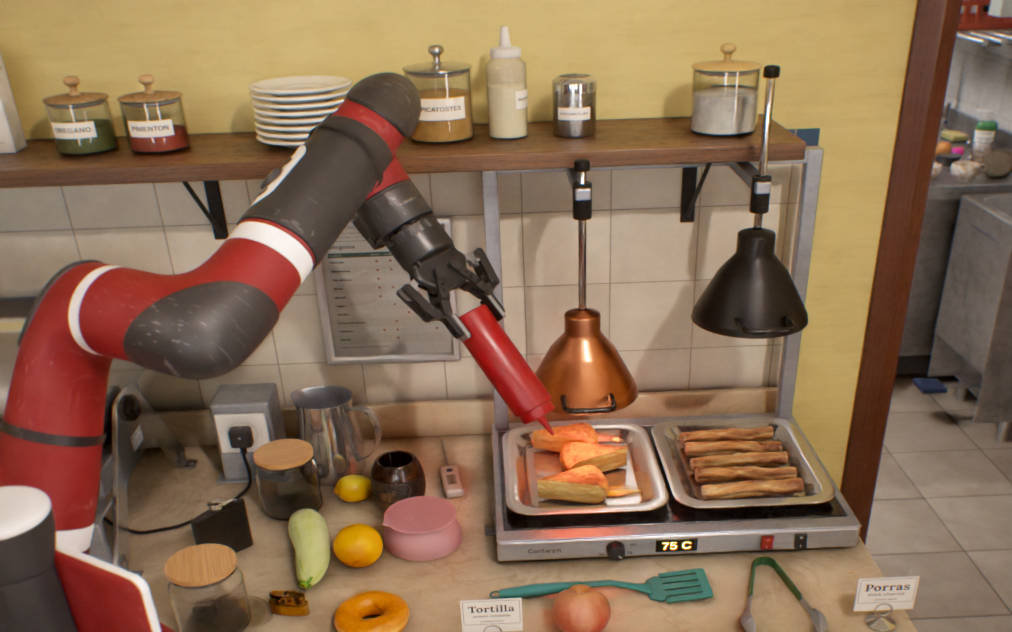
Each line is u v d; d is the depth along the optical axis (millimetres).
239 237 1037
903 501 3239
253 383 1841
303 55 1634
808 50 1660
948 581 2859
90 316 1008
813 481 1654
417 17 1611
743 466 1729
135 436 1653
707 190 1770
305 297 1846
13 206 1739
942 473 3388
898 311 1898
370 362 1903
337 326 1873
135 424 1657
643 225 1799
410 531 1583
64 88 1647
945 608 2752
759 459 1706
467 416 1953
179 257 1797
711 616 1459
